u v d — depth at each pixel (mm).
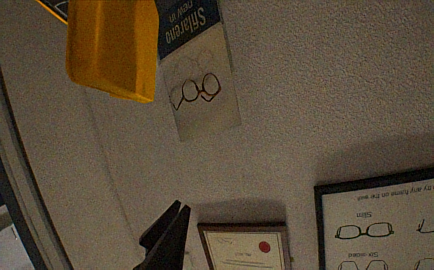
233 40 398
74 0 86
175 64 380
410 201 312
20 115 468
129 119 623
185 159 553
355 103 326
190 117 402
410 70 270
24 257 1832
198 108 387
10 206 459
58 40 612
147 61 219
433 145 278
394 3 257
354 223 375
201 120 388
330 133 361
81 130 674
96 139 738
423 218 306
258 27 369
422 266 325
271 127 413
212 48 335
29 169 505
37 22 536
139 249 854
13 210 465
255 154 449
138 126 611
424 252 318
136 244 854
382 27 275
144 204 720
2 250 1622
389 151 317
